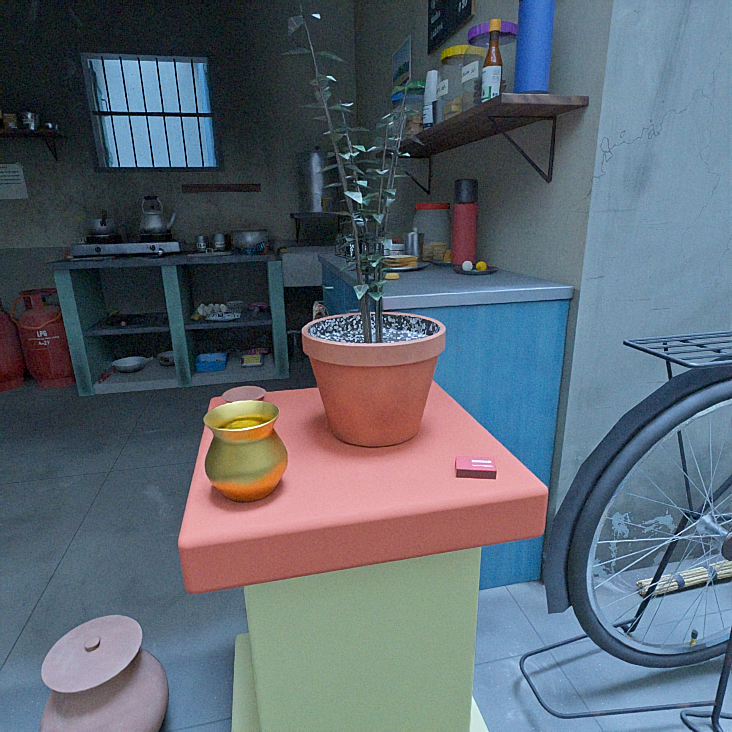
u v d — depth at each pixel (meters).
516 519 0.631
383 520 0.588
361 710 0.753
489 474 0.647
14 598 1.407
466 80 1.260
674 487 1.404
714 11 1.028
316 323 0.798
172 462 2.157
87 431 2.484
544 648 1.131
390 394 0.693
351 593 0.684
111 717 0.887
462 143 1.657
